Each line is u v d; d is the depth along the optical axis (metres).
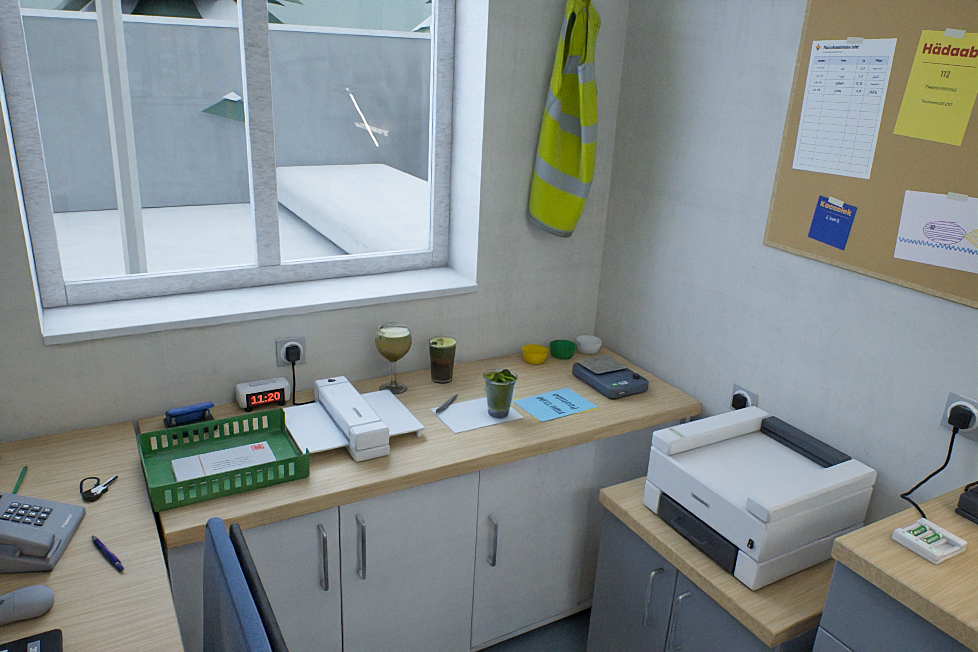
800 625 1.531
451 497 1.873
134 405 1.953
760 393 2.036
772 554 1.585
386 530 1.806
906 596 1.224
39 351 1.797
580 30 2.118
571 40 2.128
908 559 1.284
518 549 2.088
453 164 2.379
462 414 2.054
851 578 1.335
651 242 2.341
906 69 1.560
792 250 1.869
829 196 1.758
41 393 1.831
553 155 2.211
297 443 1.807
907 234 1.604
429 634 1.997
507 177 2.279
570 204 2.277
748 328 2.043
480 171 2.230
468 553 1.968
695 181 2.143
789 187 1.852
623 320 2.516
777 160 1.887
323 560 1.700
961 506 1.414
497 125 2.203
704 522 1.714
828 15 1.698
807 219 1.819
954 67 1.476
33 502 1.508
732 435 1.880
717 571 1.662
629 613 1.947
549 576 2.191
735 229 2.037
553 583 2.211
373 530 1.786
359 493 1.705
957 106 1.481
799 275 1.875
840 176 1.726
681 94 2.145
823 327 1.834
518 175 2.296
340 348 2.194
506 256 2.375
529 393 2.208
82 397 1.882
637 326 2.456
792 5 1.790
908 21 1.543
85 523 1.524
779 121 1.866
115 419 1.941
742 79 1.949
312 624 1.790
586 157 2.183
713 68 2.029
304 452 1.768
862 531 1.356
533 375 2.333
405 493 1.797
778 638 1.503
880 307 1.695
